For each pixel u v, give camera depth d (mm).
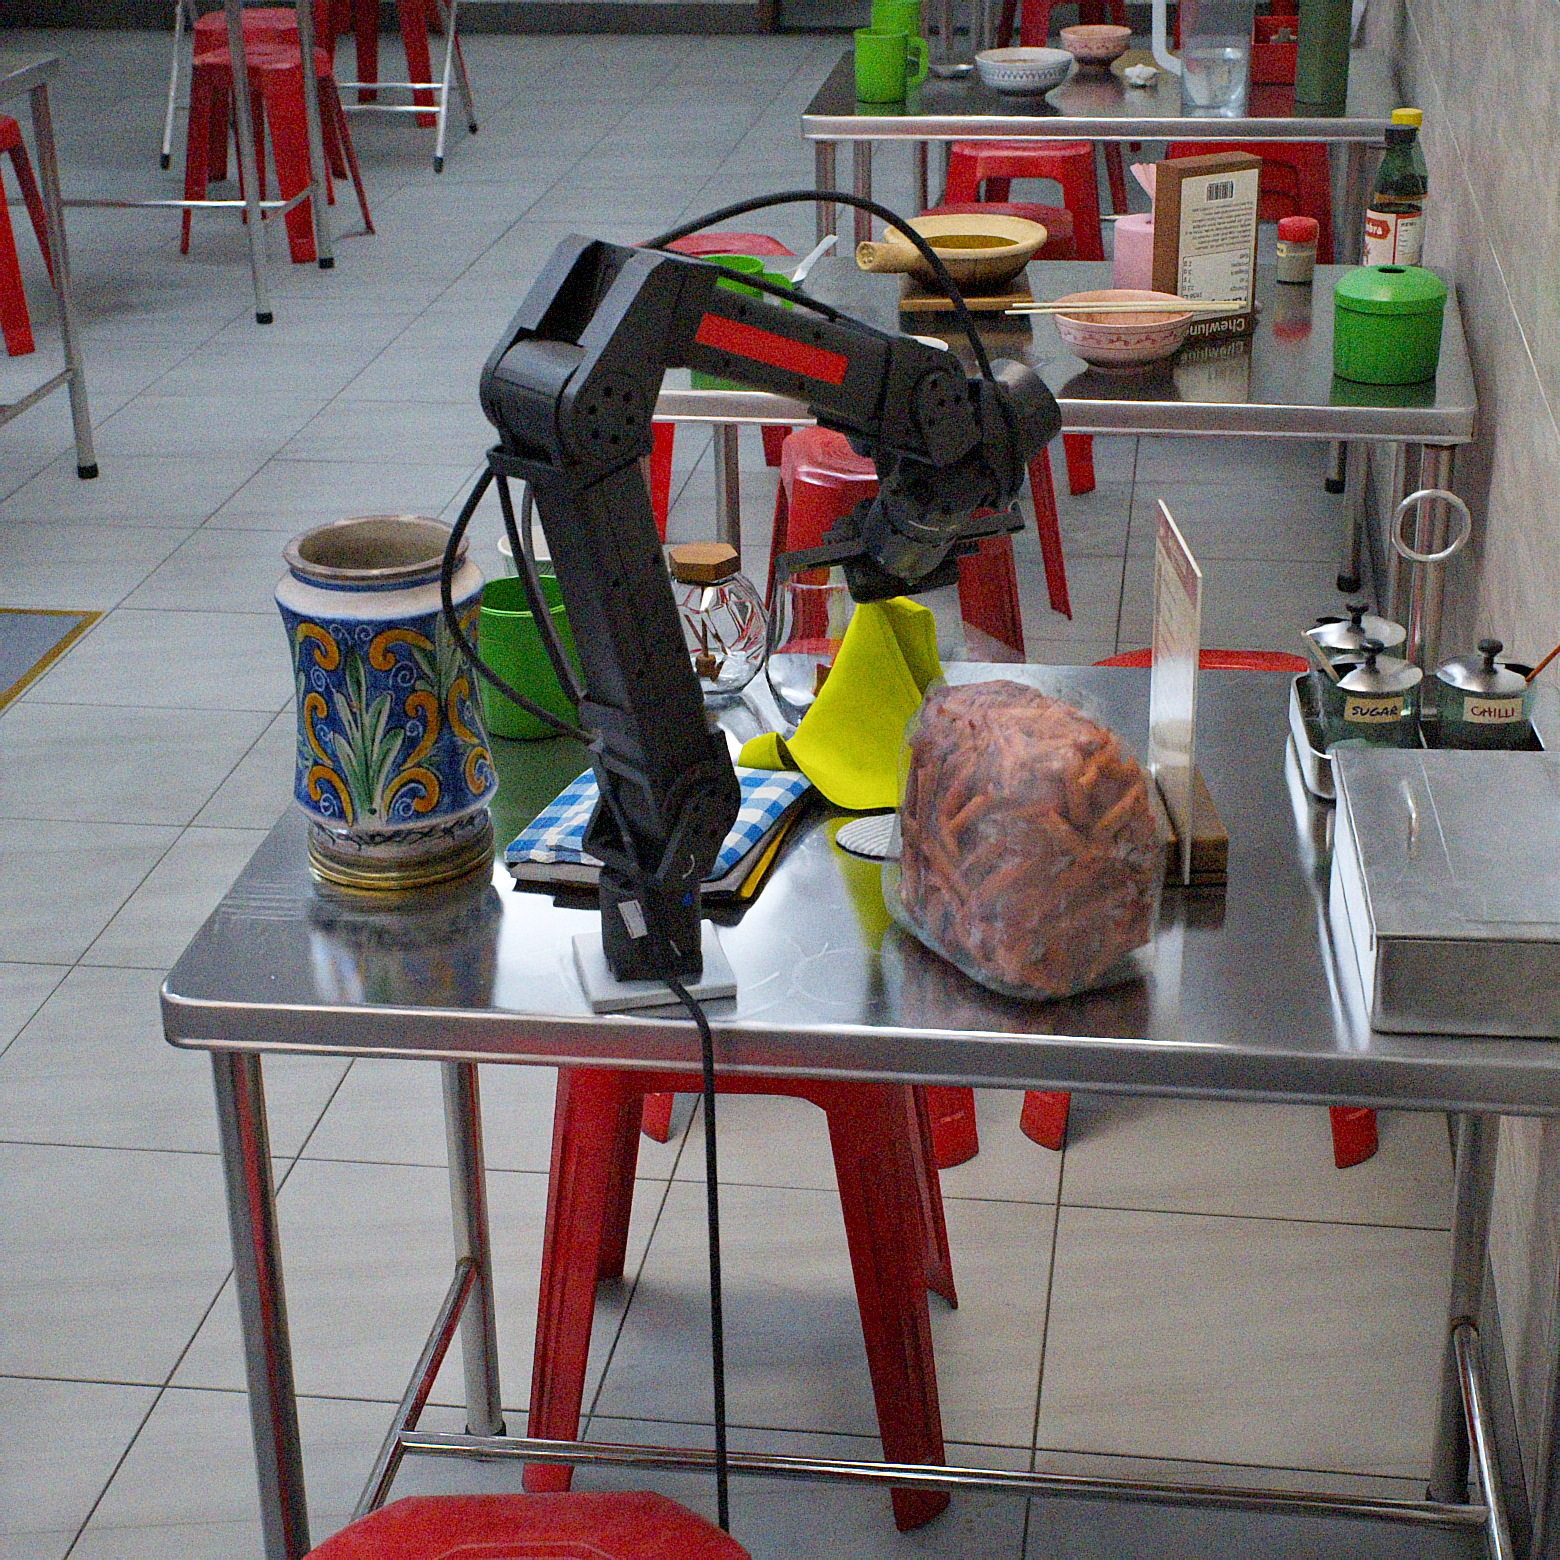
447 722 1809
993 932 1673
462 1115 2352
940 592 4519
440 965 1736
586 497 1544
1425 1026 1628
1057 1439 2506
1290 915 1776
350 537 1848
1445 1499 2376
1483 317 2989
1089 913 1660
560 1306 2378
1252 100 4298
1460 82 3397
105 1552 2395
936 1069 1654
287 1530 1899
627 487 1561
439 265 6637
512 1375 2609
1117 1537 2384
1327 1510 2096
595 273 1571
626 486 1560
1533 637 2431
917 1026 1652
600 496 1550
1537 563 2426
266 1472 1880
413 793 1808
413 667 1779
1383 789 1787
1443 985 1616
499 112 8399
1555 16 2487
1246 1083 1630
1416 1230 2803
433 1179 2923
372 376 5760
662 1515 1718
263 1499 1893
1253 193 2995
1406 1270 2739
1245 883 1819
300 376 5770
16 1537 2416
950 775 1688
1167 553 1820
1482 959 1607
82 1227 2855
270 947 1763
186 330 6123
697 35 9626
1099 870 1651
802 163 7642
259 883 1848
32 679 4242
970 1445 2501
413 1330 2677
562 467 1524
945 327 3113
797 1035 1657
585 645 1621
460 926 1785
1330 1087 1624
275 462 5231
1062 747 1654
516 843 1875
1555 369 2365
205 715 4101
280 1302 1835
